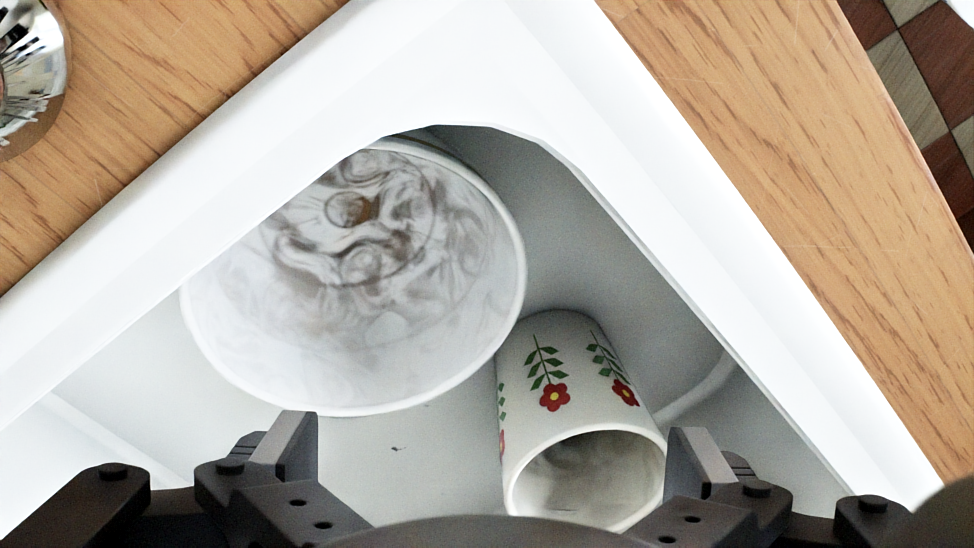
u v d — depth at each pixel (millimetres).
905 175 339
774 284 354
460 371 490
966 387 411
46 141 284
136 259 309
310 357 504
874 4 1325
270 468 185
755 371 381
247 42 277
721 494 176
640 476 536
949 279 372
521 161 505
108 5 263
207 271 463
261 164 297
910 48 1375
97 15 264
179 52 275
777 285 354
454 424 605
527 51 289
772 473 564
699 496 187
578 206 526
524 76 293
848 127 324
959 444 434
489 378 588
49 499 158
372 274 517
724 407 606
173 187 295
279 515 146
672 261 343
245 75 282
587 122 306
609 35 289
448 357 497
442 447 615
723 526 149
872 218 348
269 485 158
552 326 549
